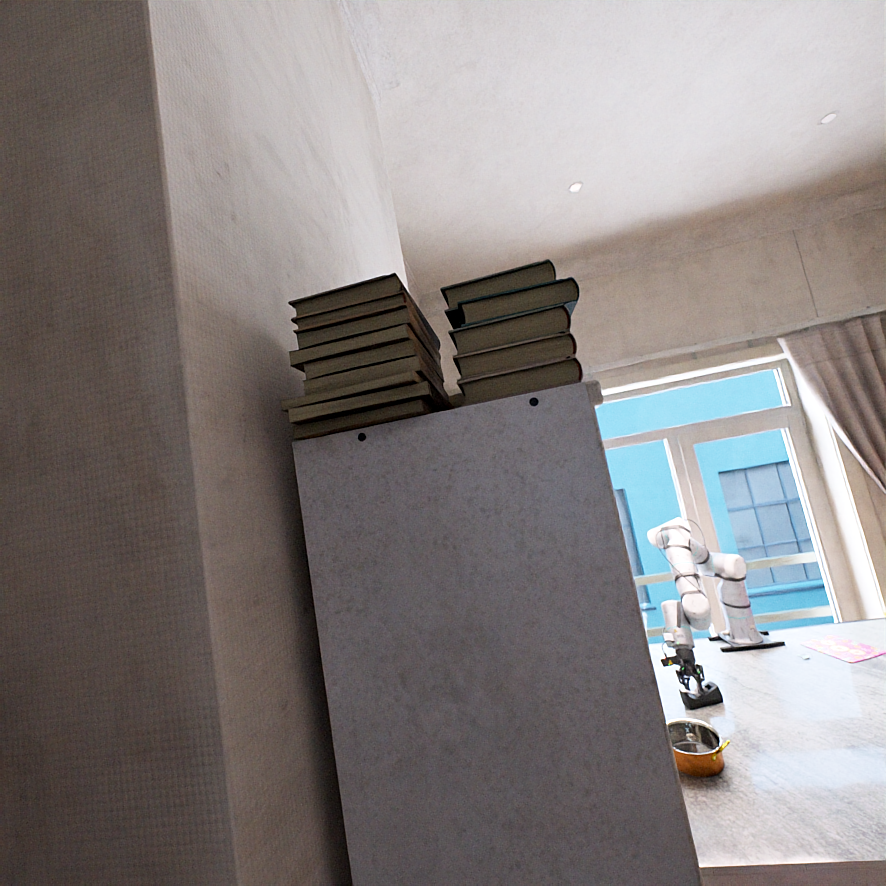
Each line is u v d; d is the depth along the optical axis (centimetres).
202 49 41.9
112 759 29.0
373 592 36.4
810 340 280.7
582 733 32.8
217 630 29.0
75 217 33.8
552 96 173.4
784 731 143.8
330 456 38.2
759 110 201.6
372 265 95.3
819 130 223.2
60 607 30.7
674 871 30.9
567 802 32.5
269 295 45.5
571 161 212.7
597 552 33.8
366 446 37.7
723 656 199.9
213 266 36.7
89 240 33.3
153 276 32.1
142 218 32.7
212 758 27.8
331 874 36.2
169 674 28.9
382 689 35.6
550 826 32.5
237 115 46.4
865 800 112.9
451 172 205.3
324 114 80.8
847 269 289.8
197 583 29.1
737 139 218.7
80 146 34.4
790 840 105.8
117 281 32.5
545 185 227.2
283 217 53.0
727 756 137.2
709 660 198.6
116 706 29.3
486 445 36.0
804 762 129.2
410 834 34.1
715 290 302.4
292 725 34.9
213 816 27.5
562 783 32.7
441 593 35.5
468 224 249.2
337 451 38.1
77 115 34.7
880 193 288.1
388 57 145.5
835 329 277.8
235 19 50.6
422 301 332.5
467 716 34.3
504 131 186.7
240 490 34.3
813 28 164.4
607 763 32.3
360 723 35.6
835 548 290.9
